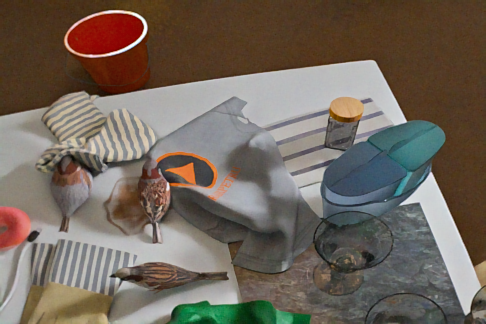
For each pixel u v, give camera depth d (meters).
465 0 2.134
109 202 0.833
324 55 1.950
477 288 0.761
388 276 0.769
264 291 0.759
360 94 0.937
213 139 0.881
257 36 2.001
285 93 0.938
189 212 0.807
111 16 1.725
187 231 0.808
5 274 0.771
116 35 1.811
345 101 0.792
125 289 0.762
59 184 0.786
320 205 0.829
